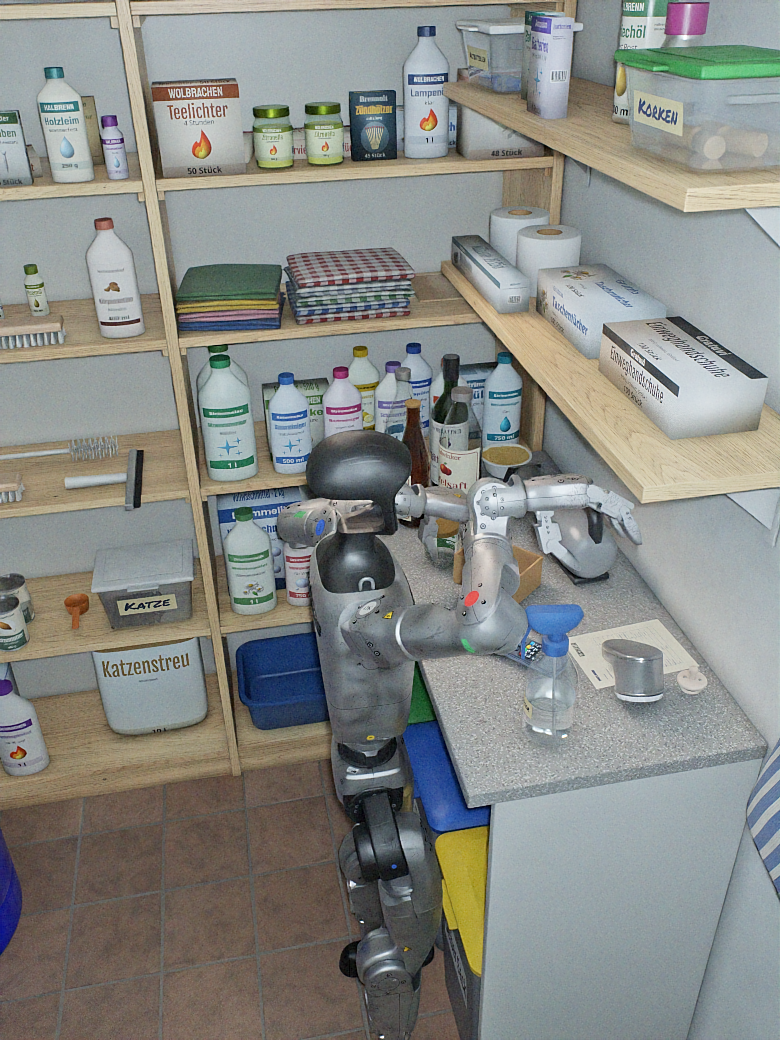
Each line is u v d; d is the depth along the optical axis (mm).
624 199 1538
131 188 1642
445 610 1081
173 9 1514
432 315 1885
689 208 861
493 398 2028
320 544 1315
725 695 1376
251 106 1899
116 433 2208
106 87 1831
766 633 1264
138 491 1954
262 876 2162
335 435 1193
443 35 1900
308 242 2063
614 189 1571
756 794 1189
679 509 1473
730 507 1318
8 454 2071
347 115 1943
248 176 1670
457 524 1654
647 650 1346
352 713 1302
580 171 1703
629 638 1495
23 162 1606
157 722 2392
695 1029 1644
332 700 1296
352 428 1998
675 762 1269
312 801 2352
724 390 1093
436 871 1434
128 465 2038
